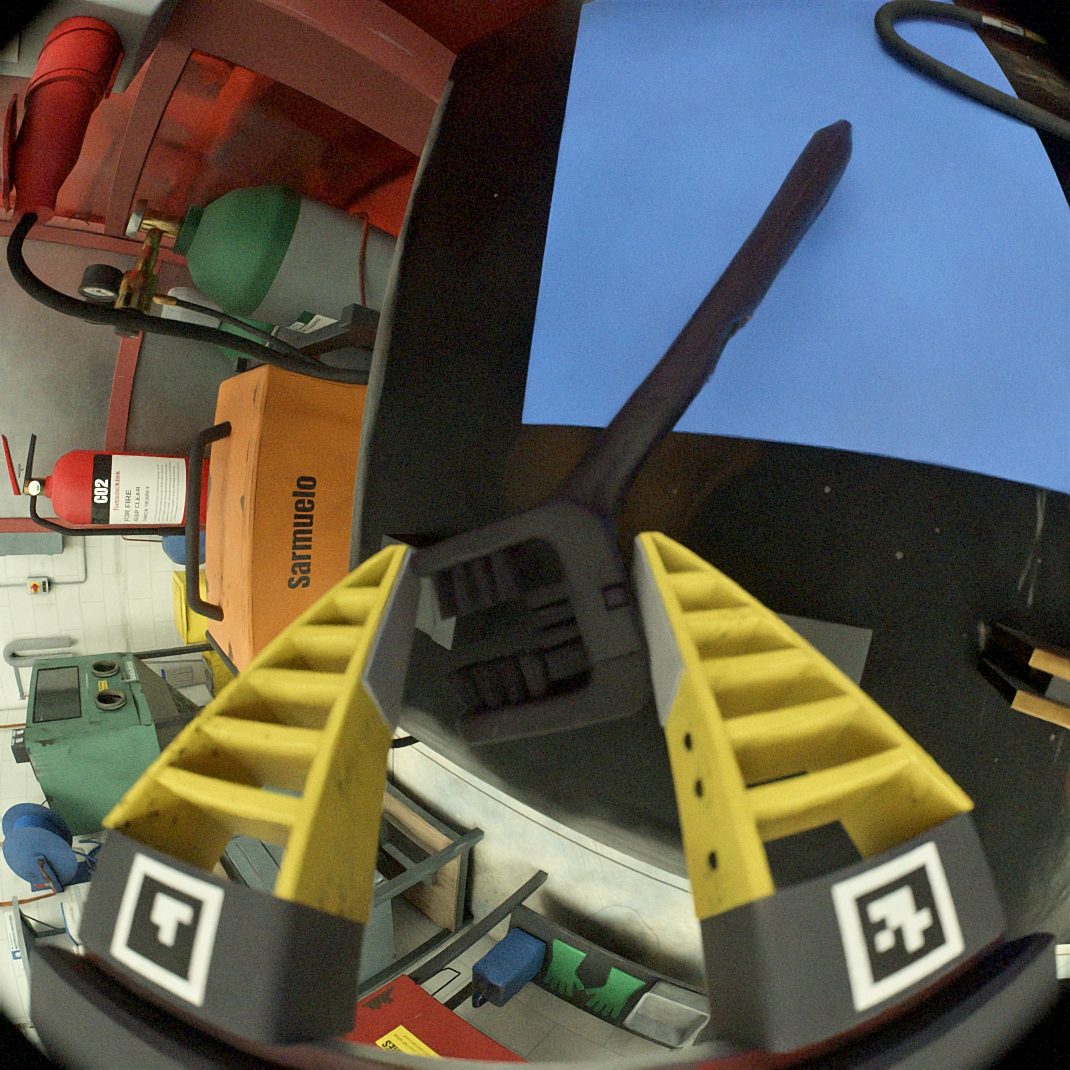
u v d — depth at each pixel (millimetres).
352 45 208
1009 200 74
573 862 1182
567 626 101
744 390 161
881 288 123
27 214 104
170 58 190
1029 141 53
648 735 191
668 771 184
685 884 964
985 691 103
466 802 1448
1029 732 87
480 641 248
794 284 145
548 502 100
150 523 690
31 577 1732
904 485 128
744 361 160
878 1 68
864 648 134
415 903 1473
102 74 87
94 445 651
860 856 125
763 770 69
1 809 849
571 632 100
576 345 206
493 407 243
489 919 1008
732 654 86
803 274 142
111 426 668
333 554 586
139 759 1398
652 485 191
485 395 246
